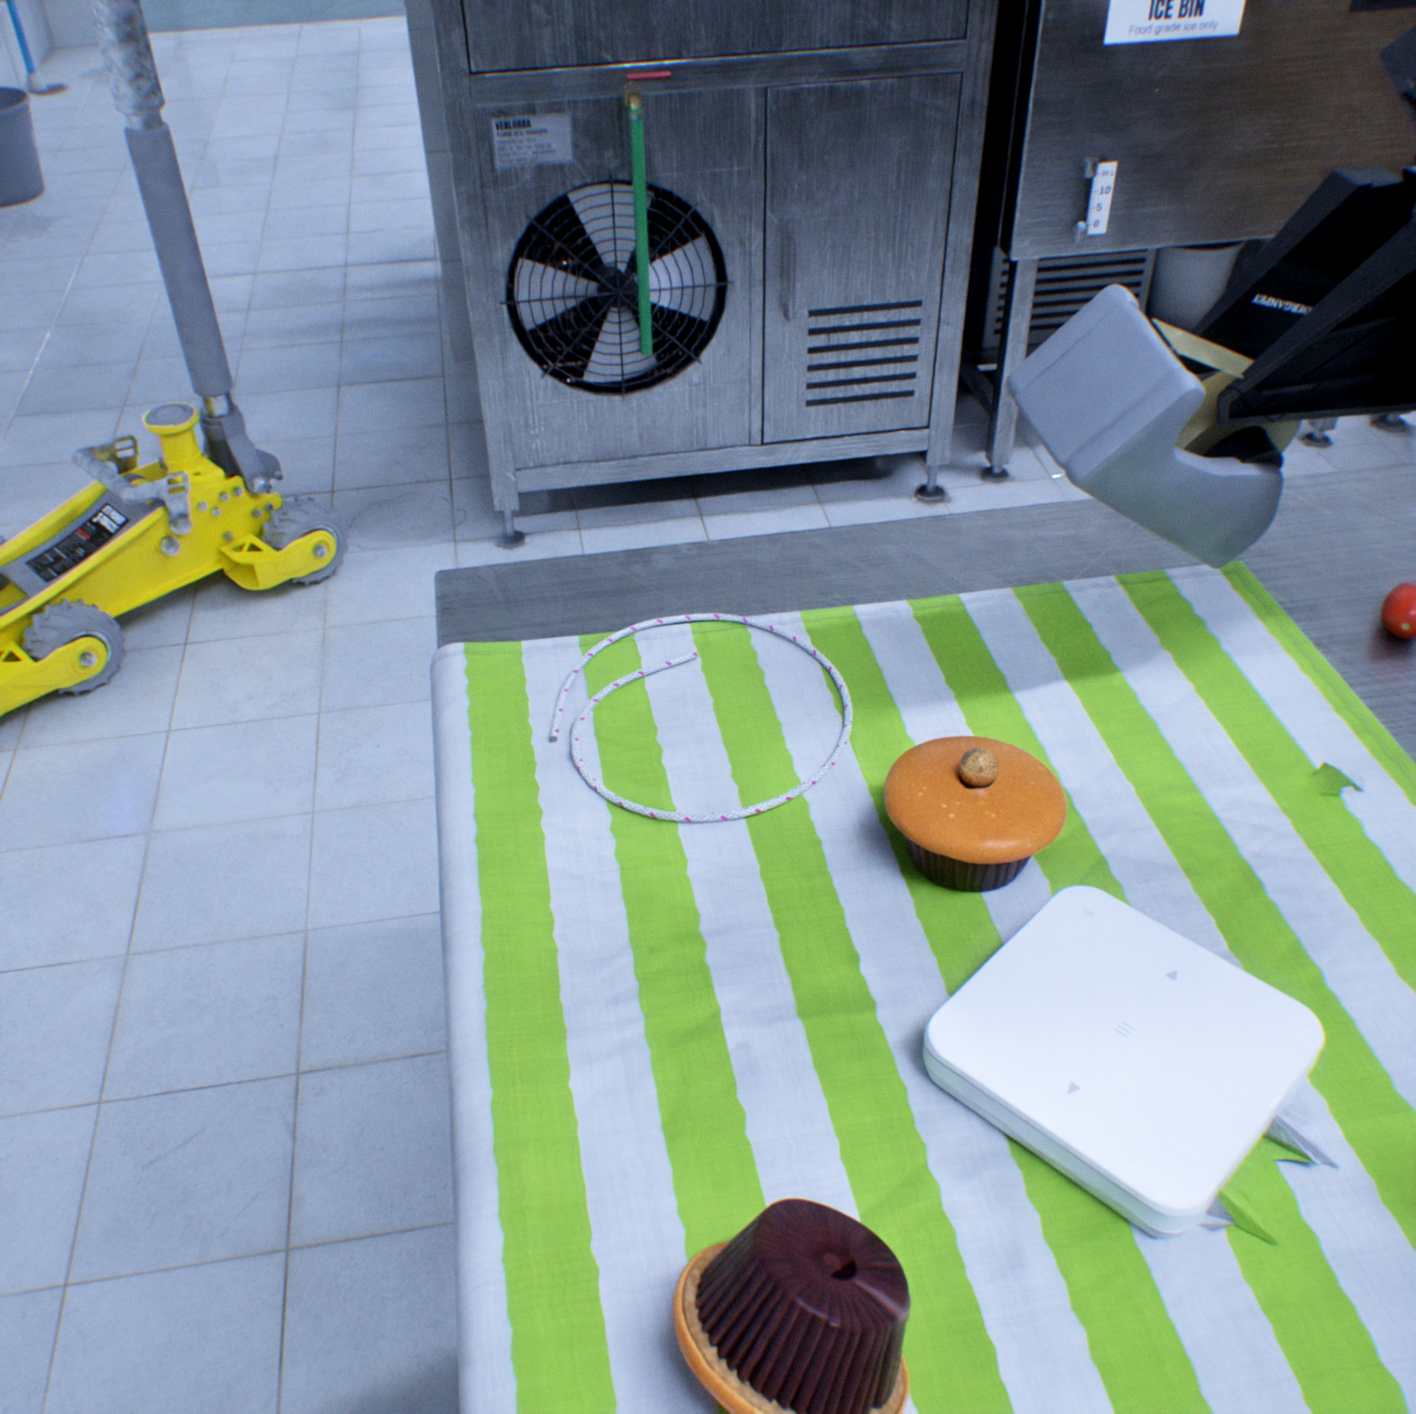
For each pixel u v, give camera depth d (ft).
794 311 6.997
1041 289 8.291
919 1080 1.751
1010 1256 1.568
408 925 5.486
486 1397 1.456
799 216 6.699
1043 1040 1.707
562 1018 1.838
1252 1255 1.561
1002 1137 1.686
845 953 1.913
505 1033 1.810
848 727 2.261
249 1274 4.378
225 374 6.862
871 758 2.221
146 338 9.748
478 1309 1.529
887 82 6.376
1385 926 1.928
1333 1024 1.803
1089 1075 1.667
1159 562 2.634
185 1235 4.485
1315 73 6.739
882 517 7.722
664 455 7.381
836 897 1.993
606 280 6.773
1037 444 8.309
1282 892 1.981
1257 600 2.527
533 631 2.510
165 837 5.898
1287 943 1.909
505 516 7.495
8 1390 4.115
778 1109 1.723
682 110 6.318
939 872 1.975
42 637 6.383
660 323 7.442
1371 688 2.331
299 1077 4.945
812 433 7.447
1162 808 2.118
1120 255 8.238
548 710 2.332
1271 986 1.852
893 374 7.306
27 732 6.455
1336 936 1.916
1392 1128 1.683
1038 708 2.307
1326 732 2.244
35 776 6.217
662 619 2.506
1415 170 1.792
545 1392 1.459
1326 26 6.606
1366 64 6.752
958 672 2.385
